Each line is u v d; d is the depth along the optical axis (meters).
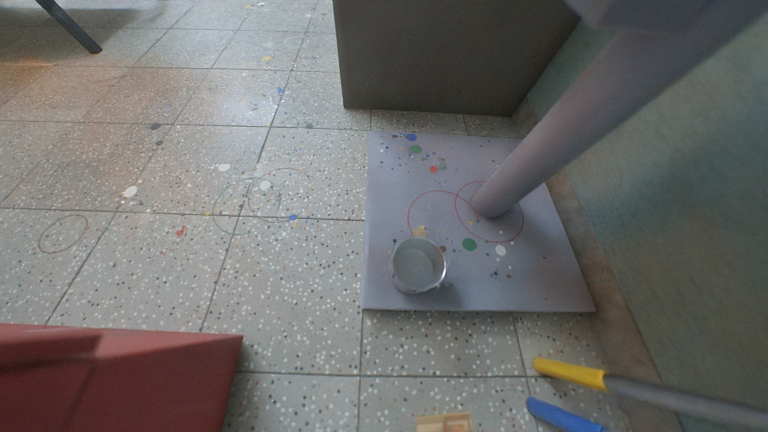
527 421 0.356
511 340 0.413
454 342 0.409
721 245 0.271
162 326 0.403
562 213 0.513
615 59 0.205
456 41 0.520
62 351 0.149
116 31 0.909
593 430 0.266
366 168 0.594
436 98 0.665
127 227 0.492
